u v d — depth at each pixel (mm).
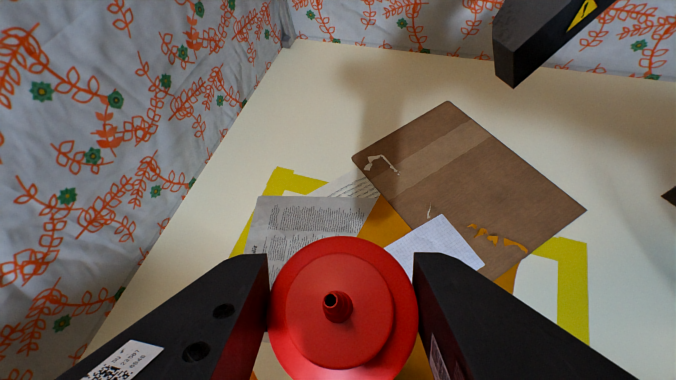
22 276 346
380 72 661
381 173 527
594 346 374
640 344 370
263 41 666
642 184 470
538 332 81
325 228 491
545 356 73
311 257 124
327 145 577
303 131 601
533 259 433
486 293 97
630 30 519
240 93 633
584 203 466
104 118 391
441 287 100
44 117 332
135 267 487
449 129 558
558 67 607
